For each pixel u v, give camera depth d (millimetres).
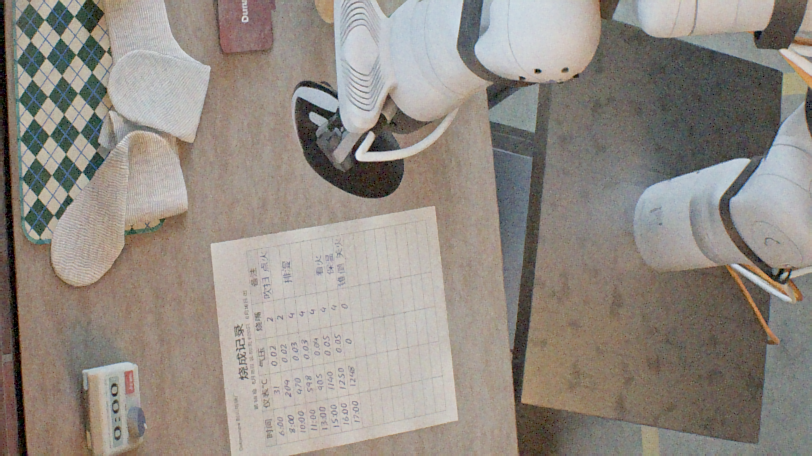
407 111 716
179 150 1116
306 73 1139
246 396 1087
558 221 1160
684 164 1184
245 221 1112
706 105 1197
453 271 1125
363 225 1122
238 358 1091
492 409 1109
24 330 1075
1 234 1066
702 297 1165
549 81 563
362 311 1110
